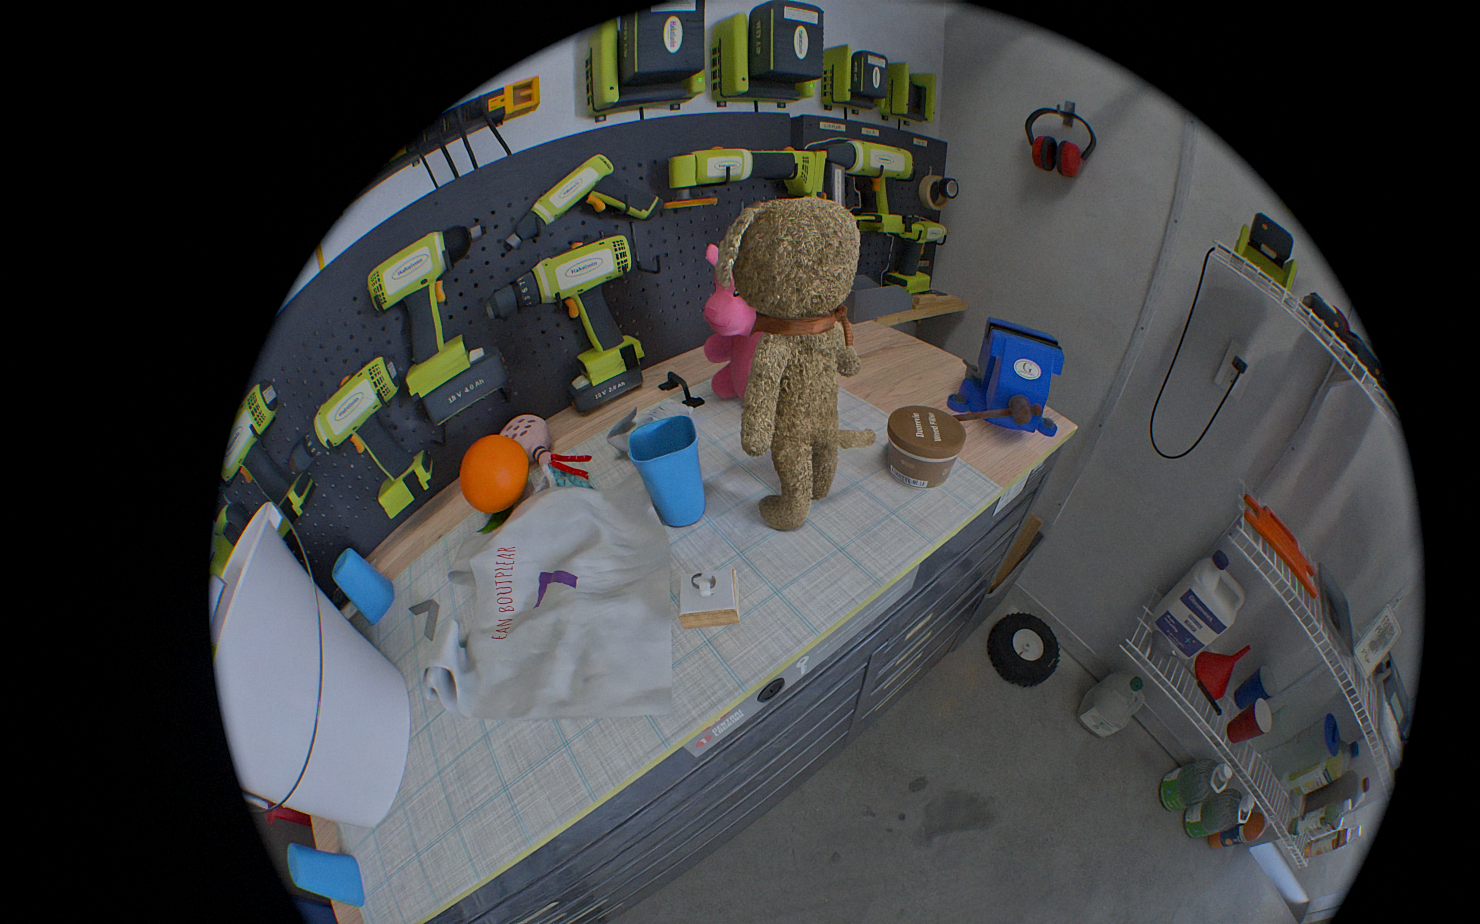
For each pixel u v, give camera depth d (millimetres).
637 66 156
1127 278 536
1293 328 266
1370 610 297
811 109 405
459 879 209
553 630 338
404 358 309
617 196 345
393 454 347
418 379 309
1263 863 717
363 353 244
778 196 522
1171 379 602
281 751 95
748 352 455
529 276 352
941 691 1261
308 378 177
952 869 959
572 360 531
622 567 386
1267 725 551
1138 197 370
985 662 1313
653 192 398
